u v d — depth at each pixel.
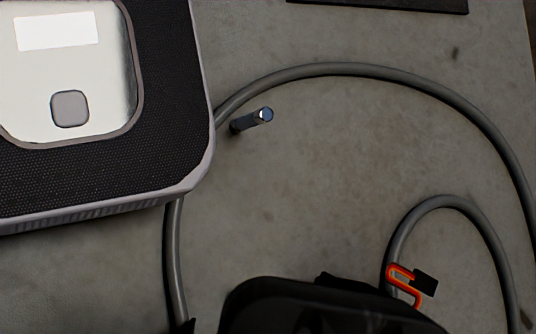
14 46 0.234
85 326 0.272
